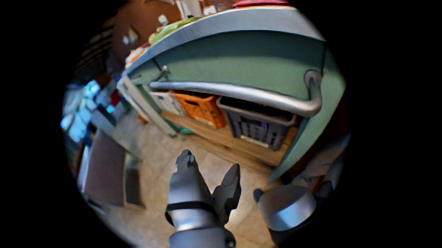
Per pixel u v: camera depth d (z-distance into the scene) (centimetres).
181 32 11.4
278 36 7.5
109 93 256.0
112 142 82.1
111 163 68.6
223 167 84.7
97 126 182.3
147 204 79.7
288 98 7.7
